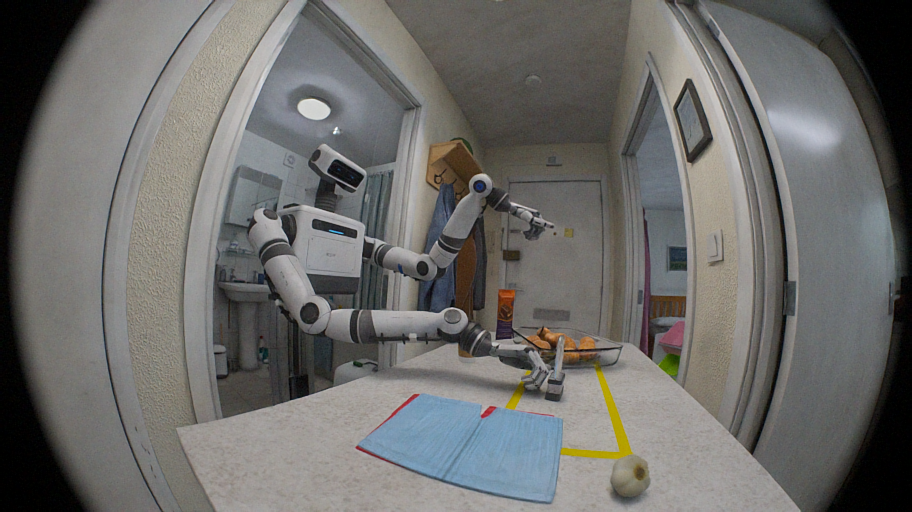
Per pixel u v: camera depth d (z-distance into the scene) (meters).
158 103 0.239
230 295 1.708
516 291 2.227
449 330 0.512
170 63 0.227
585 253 2.037
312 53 1.170
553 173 2.202
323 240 0.739
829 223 0.178
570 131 1.975
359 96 1.683
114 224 0.202
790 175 0.247
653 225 3.511
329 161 0.730
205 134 0.385
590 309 1.972
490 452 0.262
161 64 0.210
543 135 2.111
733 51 0.294
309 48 1.121
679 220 3.328
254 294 1.876
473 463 0.239
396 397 0.411
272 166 2.309
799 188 0.234
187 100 0.313
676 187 2.563
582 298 2.008
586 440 0.280
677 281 3.270
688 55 0.425
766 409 0.314
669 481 0.156
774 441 0.191
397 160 1.304
